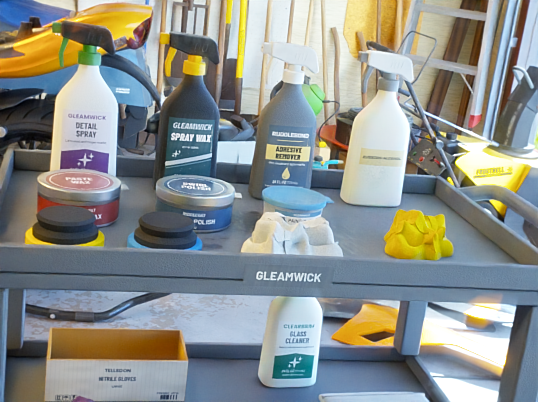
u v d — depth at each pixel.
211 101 1.420
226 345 1.658
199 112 1.411
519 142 4.312
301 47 1.427
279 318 1.542
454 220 1.500
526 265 1.211
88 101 1.372
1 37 2.740
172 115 1.404
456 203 1.545
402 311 1.693
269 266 1.131
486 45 4.916
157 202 1.303
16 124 2.781
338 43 5.284
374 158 1.490
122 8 2.723
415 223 1.306
